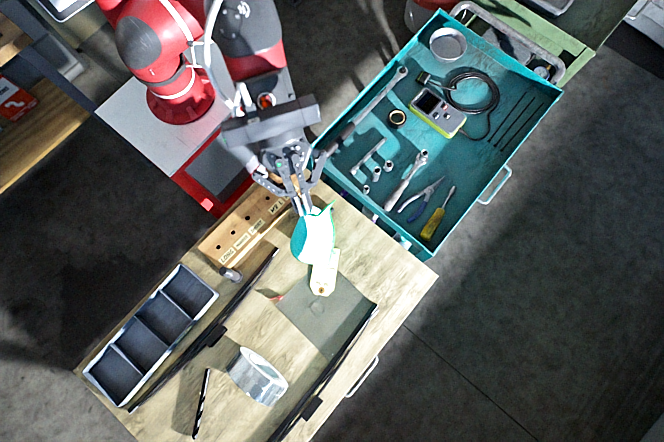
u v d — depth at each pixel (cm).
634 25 207.7
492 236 183.1
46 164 193.0
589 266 179.3
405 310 90.8
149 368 87.5
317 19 214.3
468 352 170.0
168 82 97.8
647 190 188.5
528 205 186.8
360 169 104.1
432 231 96.7
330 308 91.0
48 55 187.0
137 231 184.2
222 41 49.0
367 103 109.1
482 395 165.6
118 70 206.4
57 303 175.9
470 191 102.5
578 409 164.2
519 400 165.0
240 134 46.0
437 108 105.9
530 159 192.9
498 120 107.7
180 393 86.4
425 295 176.3
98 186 190.0
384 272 93.1
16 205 187.6
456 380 167.1
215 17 47.9
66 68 197.8
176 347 88.9
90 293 176.9
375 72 205.7
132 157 193.8
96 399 165.7
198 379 87.1
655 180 189.8
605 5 117.0
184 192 189.1
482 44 111.3
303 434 84.2
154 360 87.9
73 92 134.1
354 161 104.7
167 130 111.6
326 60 207.6
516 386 166.4
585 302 175.2
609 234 183.1
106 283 178.1
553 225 184.3
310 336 89.4
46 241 183.1
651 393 165.8
